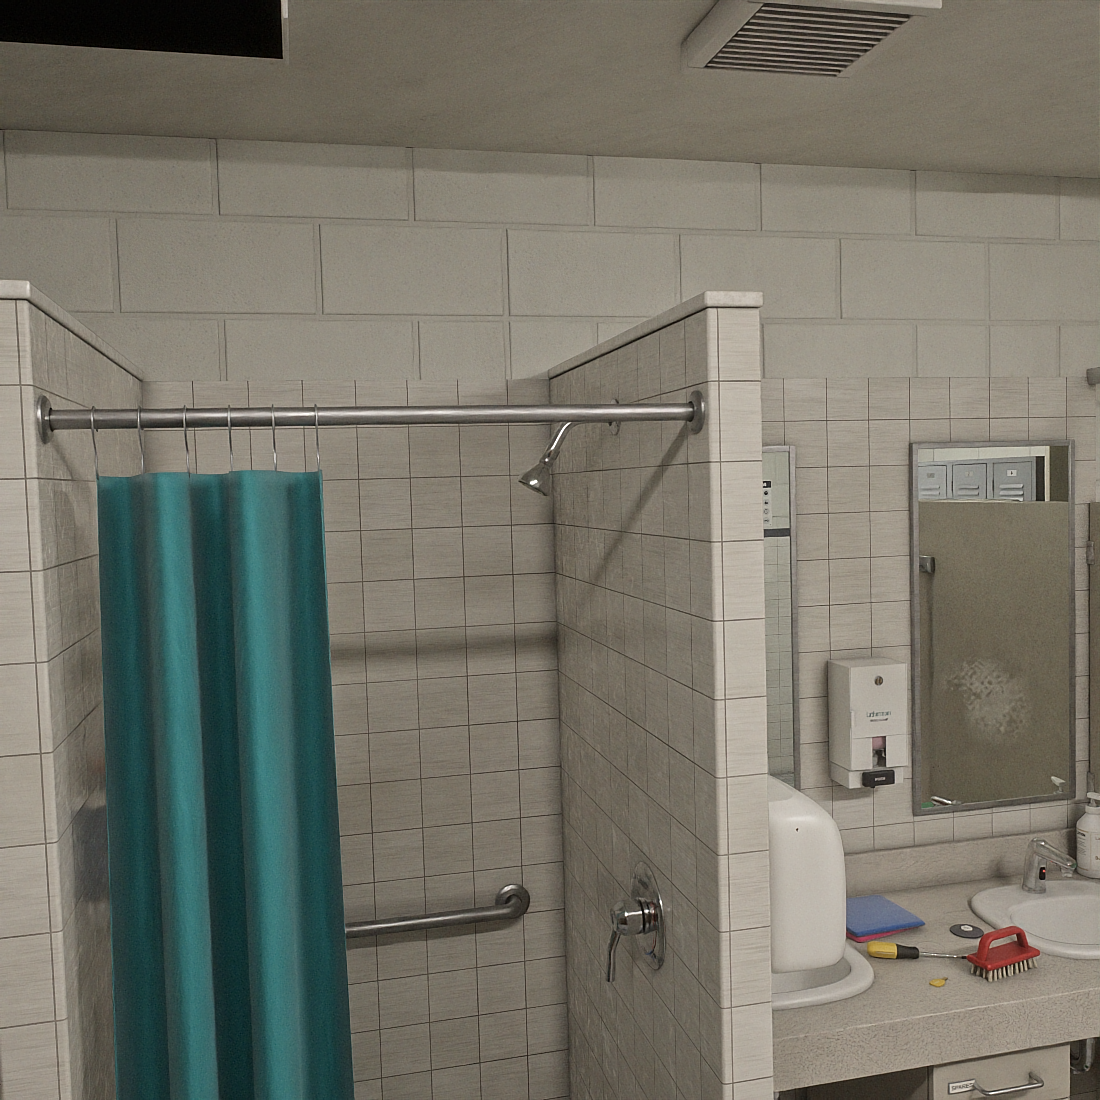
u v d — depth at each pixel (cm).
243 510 128.3
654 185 240.3
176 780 127.6
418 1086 236.4
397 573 230.1
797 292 249.6
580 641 218.1
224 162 218.8
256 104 199.8
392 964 233.8
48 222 211.8
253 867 130.9
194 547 137.5
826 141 231.5
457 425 231.6
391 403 228.1
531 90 196.8
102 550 135.4
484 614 234.9
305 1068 144.5
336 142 222.8
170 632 126.8
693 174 242.4
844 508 254.0
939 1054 200.1
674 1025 169.9
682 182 241.8
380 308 227.5
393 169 226.8
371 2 159.5
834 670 250.9
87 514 155.0
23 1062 128.7
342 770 229.3
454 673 234.0
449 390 230.9
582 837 223.1
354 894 231.1
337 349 225.9
